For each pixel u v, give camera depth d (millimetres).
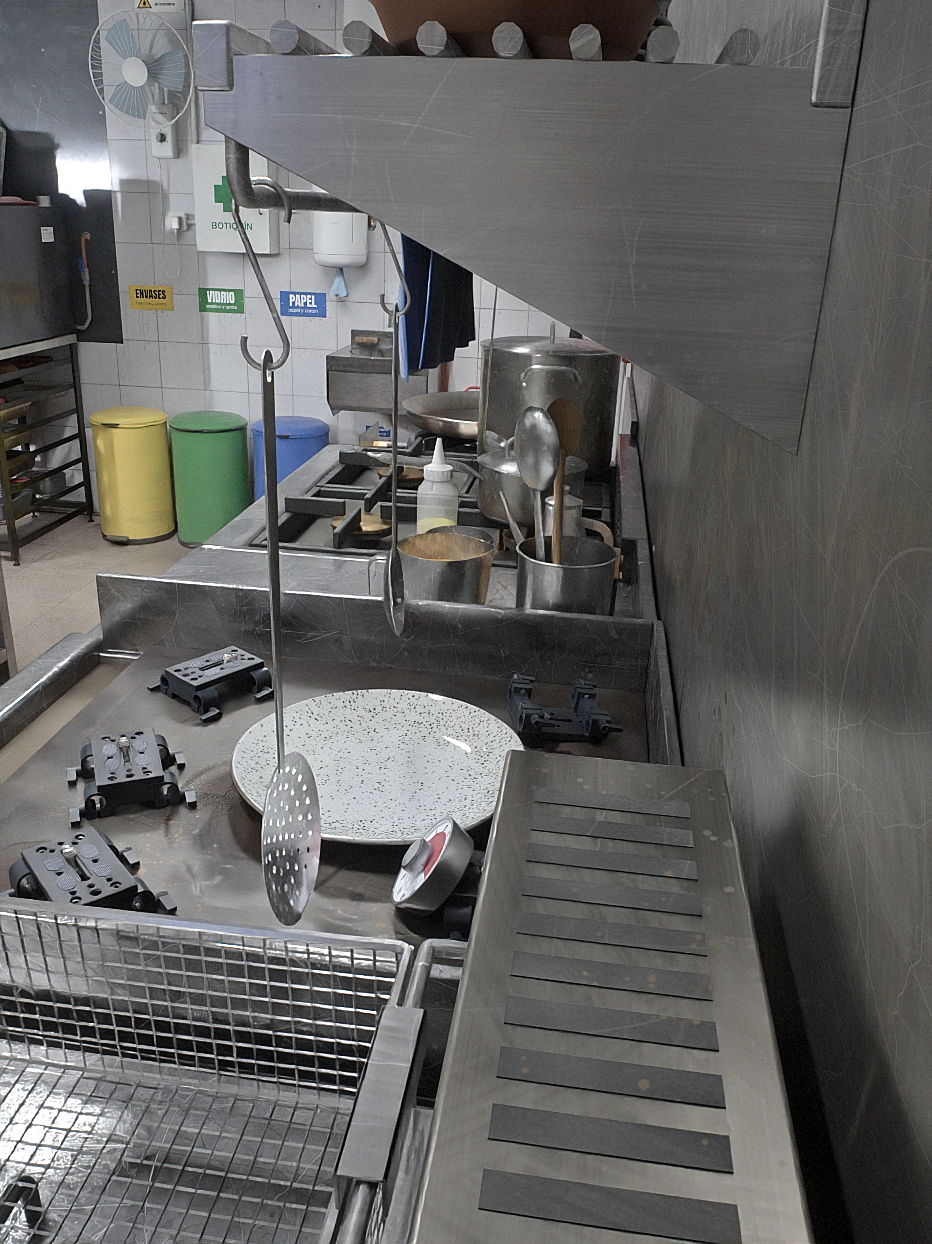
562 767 462
